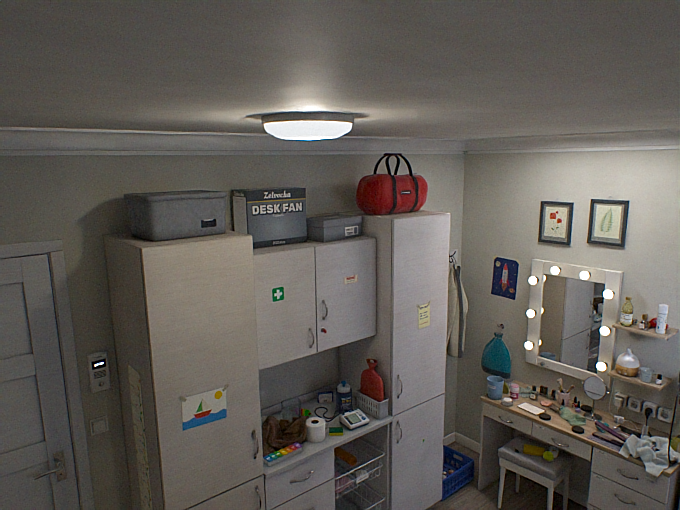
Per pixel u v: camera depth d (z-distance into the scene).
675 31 0.624
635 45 0.698
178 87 1.031
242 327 2.408
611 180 3.259
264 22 0.555
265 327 2.660
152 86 1.014
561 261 3.587
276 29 0.585
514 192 3.791
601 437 3.133
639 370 3.273
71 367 2.443
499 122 2.178
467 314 4.281
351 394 3.228
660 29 0.612
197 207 2.304
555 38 0.649
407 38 0.637
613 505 3.077
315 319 2.864
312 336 2.829
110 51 0.691
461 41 0.657
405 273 3.067
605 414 3.450
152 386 2.193
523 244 3.794
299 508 2.809
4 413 2.322
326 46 0.675
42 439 2.438
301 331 2.814
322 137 1.716
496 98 1.295
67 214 2.347
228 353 2.381
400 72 0.886
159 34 0.602
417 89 1.105
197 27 0.572
